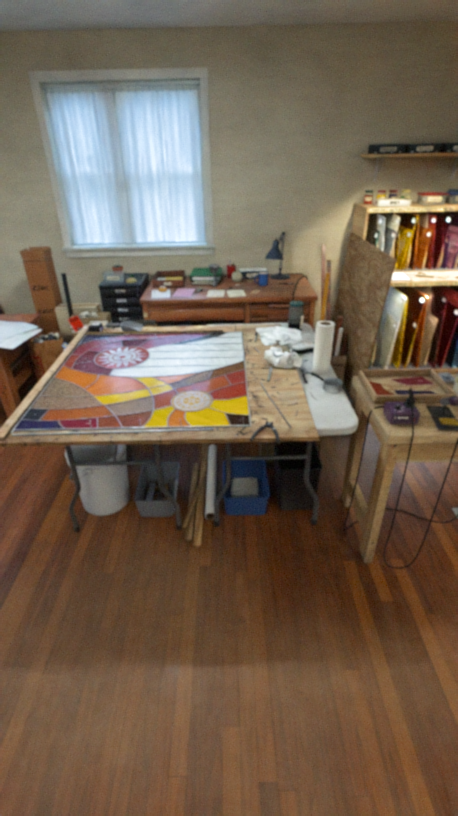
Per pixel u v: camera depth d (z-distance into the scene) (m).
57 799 1.279
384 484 1.737
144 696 1.518
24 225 3.532
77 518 2.275
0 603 1.848
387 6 2.570
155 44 2.935
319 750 1.371
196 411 1.746
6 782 1.316
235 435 1.598
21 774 1.333
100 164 3.351
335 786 1.292
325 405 1.812
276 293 3.208
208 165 3.302
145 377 2.024
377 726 1.425
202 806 1.259
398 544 2.083
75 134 3.230
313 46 2.946
